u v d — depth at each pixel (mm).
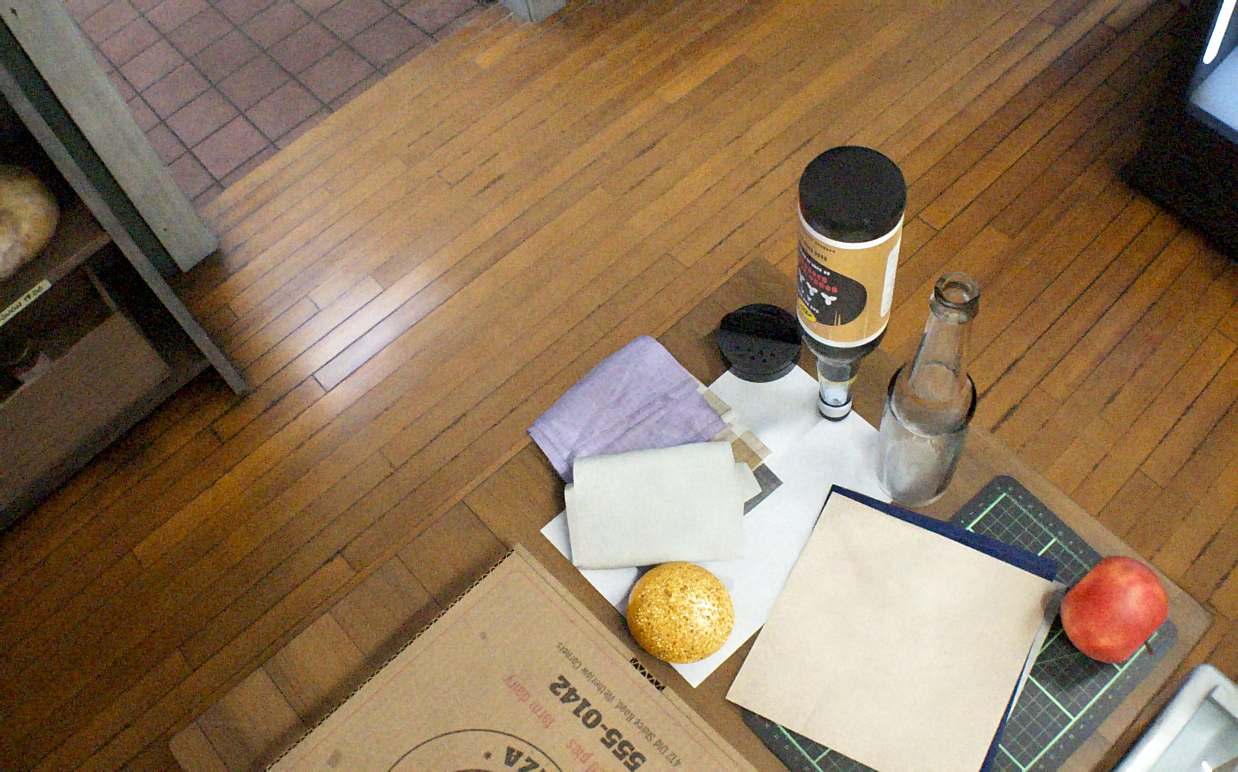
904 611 741
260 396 2035
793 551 782
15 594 1873
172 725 1710
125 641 1800
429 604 796
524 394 1963
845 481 805
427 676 721
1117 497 1714
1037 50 2261
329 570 1828
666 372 858
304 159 2354
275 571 1838
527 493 834
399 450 1935
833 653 733
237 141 2418
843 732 703
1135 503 1703
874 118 2207
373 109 2408
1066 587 736
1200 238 1956
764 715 717
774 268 915
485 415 1951
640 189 2181
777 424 837
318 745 703
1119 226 1993
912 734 696
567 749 684
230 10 2692
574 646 720
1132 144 2095
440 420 1957
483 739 693
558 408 858
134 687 1752
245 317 2141
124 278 2056
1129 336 1867
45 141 1431
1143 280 1924
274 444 1975
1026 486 784
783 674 730
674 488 796
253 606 1808
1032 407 1821
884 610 744
